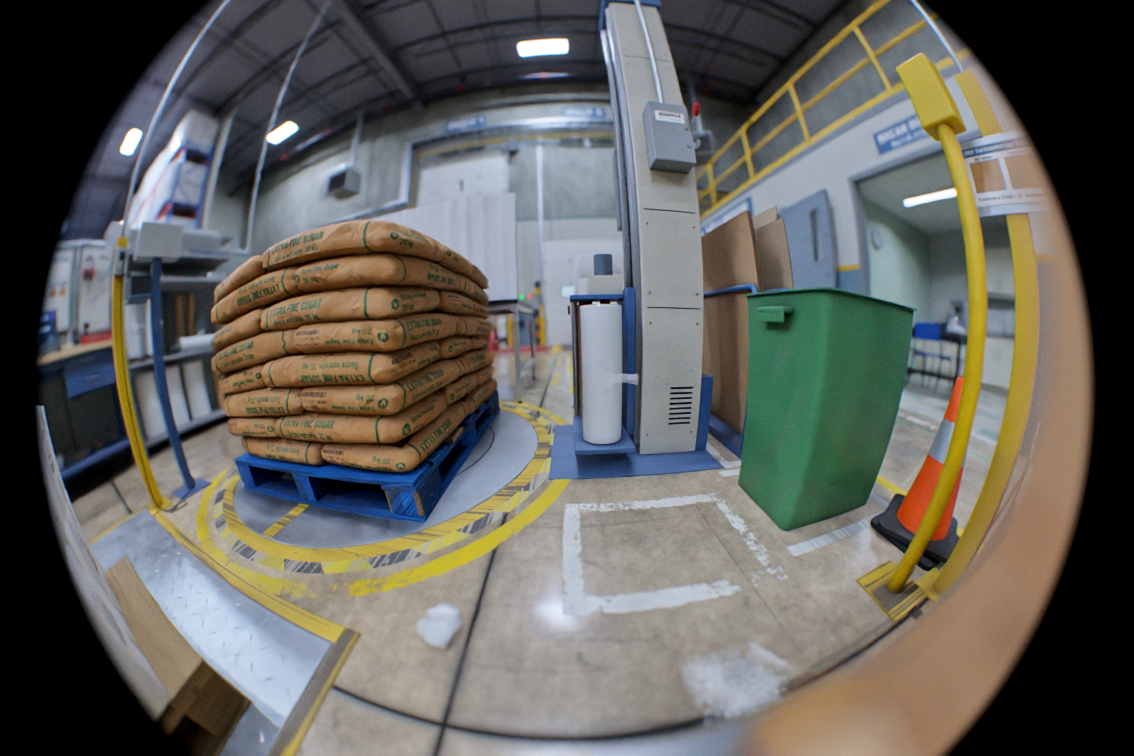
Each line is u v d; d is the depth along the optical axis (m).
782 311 0.600
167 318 1.035
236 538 0.509
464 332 1.305
